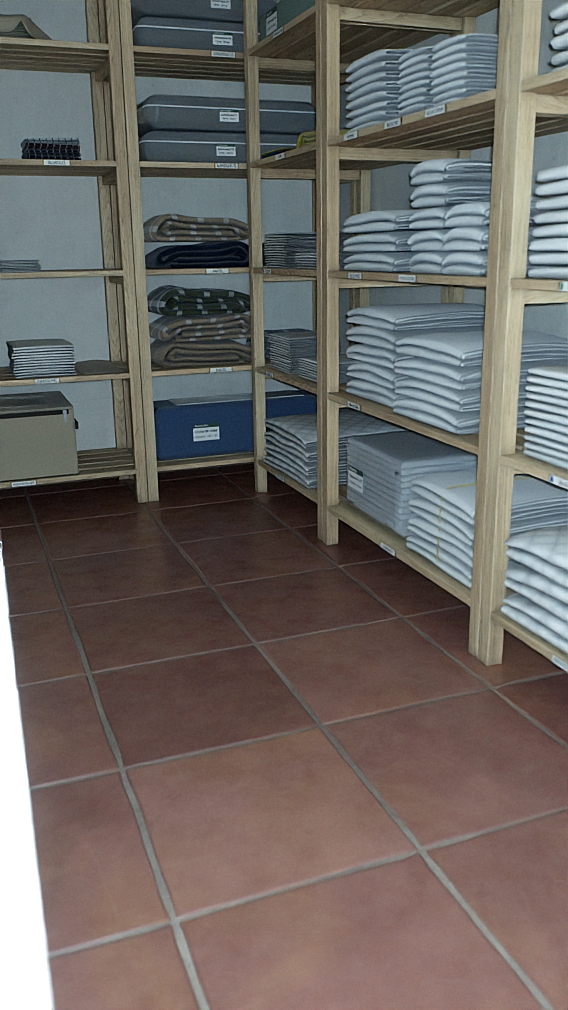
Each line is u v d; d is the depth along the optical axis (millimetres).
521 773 1630
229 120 3200
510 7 1690
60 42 2899
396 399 2440
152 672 2044
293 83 3611
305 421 3271
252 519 3193
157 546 2923
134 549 2897
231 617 2344
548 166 2404
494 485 1932
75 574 2673
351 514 2765
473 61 1909
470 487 2233
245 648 2160
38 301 3515
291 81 3567
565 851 1417
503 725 1795
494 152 1792
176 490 3594
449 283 2014
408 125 2144
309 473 3067
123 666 2077
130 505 3392
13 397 3451
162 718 1842
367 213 2439
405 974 1181
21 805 460
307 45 2939
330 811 1528
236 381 3910
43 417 3206
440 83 2014
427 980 1171
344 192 3627
